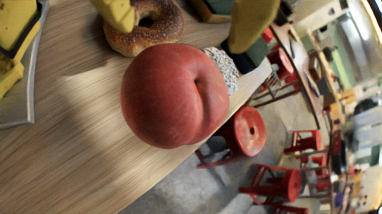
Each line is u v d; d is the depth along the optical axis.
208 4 0.219
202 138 0.111
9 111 0.064
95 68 0.135
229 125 0.783
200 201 1.010
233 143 0.762
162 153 0.147
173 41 0.175
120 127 0.133
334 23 3.709
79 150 0.107
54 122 0.100
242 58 0.231
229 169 1.232
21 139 0.074
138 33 0.146
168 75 0.089
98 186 0.105
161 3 0.167
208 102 0.099
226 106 0.111
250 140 0.798
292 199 0.891
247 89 0.245
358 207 2.506
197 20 0.236
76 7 0.135
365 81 2.172
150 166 0.136
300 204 1.743
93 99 0.127
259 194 1.058
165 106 0.086
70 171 0.096
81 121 0.115
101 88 0.134
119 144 0.128
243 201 1.202
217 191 1.108
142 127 0.091
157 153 0.144
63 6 0.124
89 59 0.133
